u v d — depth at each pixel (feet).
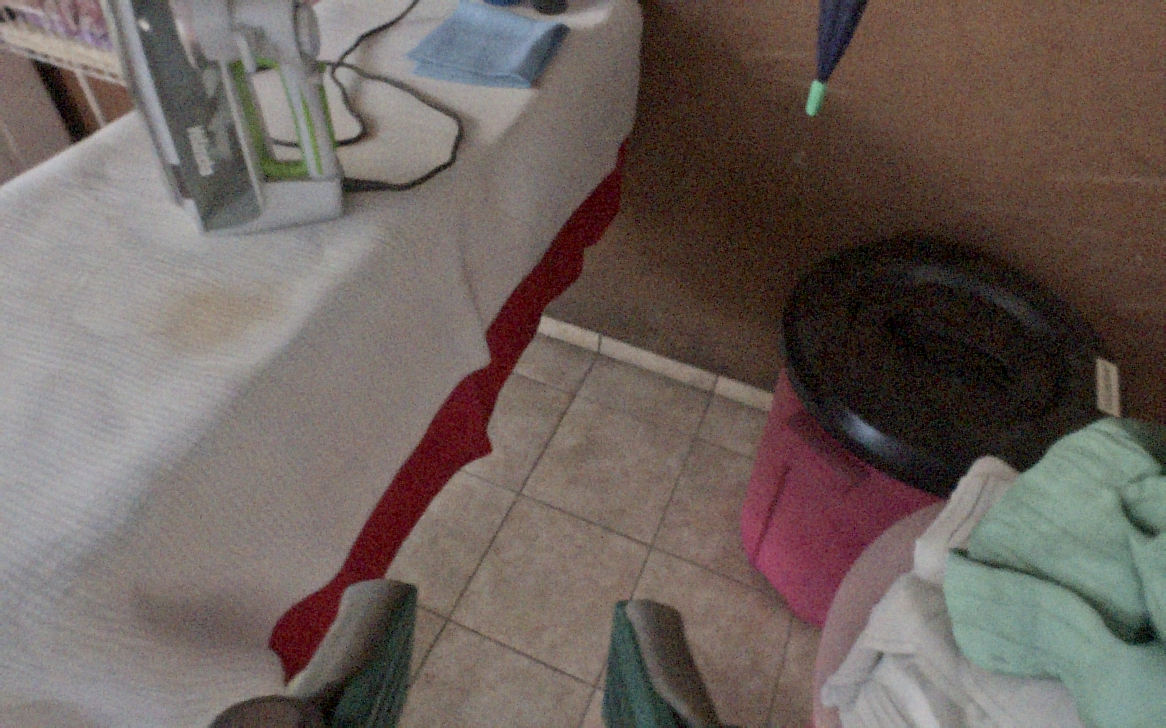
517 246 3.400
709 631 4.678
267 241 2.503
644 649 0.433
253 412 2.037
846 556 4.050
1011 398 3.569
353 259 2.426
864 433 3.362
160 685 1.879
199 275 2.376
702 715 0.377
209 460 1.930
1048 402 3.548
